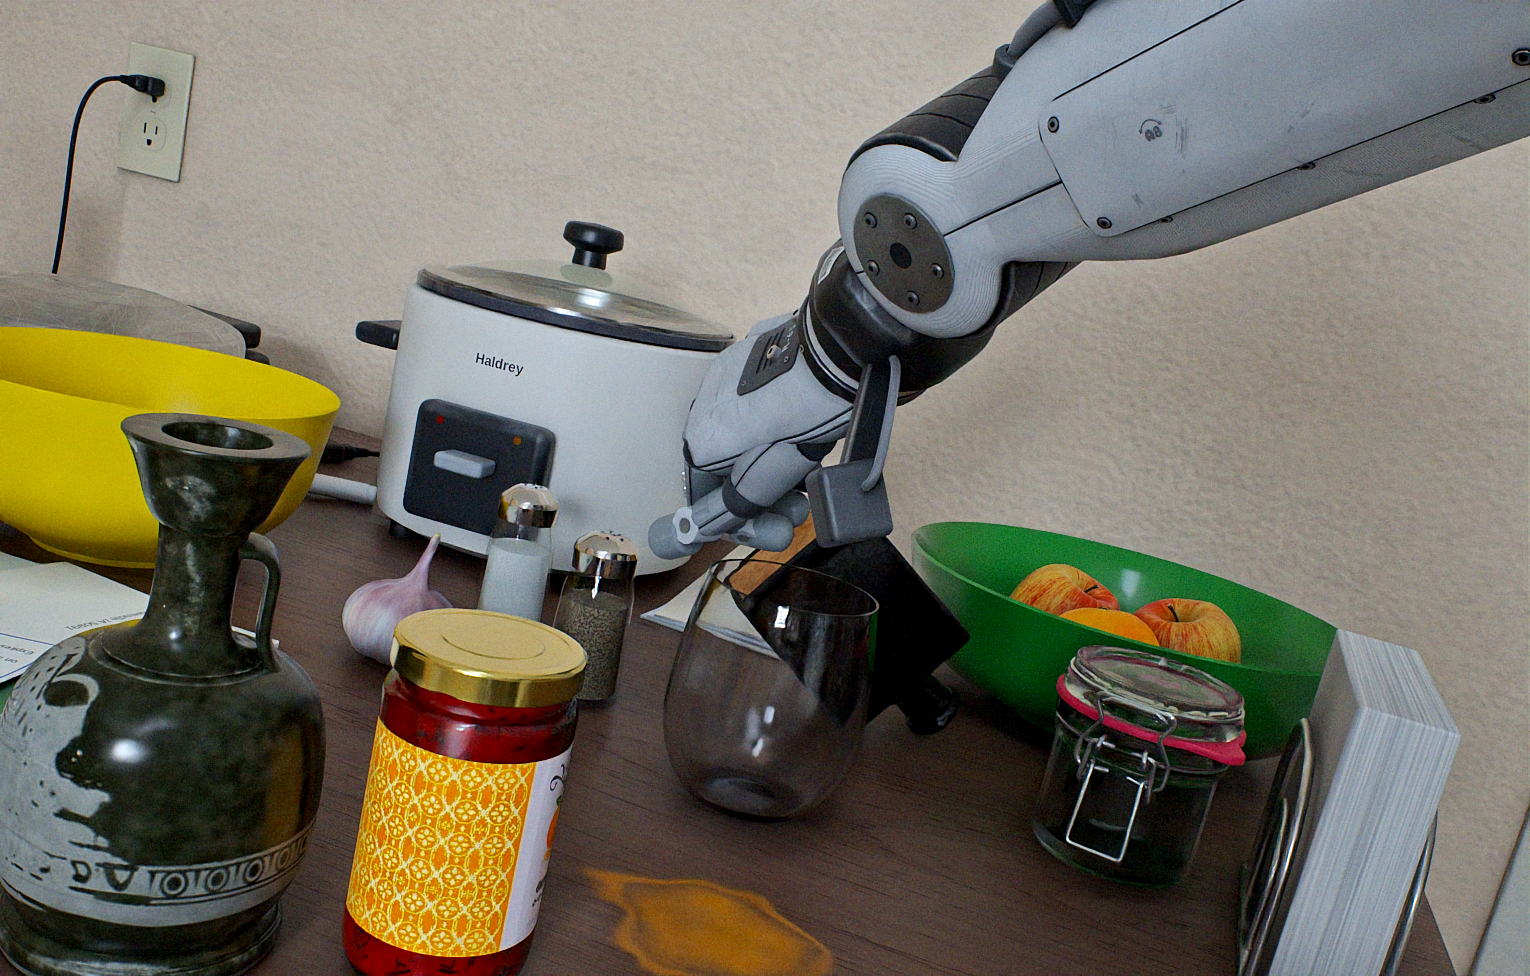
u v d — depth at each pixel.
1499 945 0.996
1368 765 0.514
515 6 1.148
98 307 0.935
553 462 0.847
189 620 0.395
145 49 1.259
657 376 0.854
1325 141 0.318
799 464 0.569
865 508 0.444
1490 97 0.291
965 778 0.712
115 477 0.682
